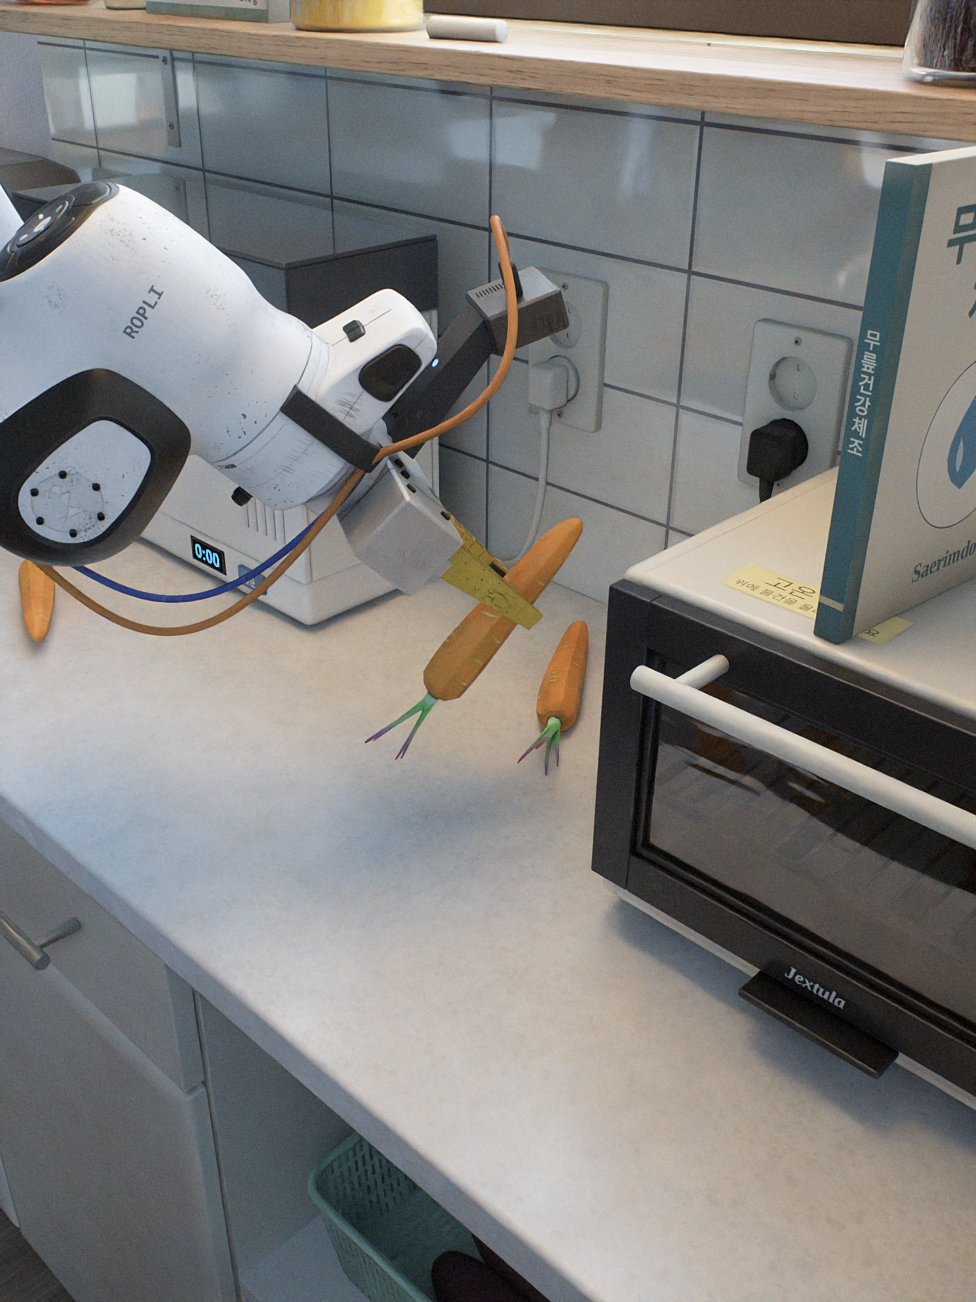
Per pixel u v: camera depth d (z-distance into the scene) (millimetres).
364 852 798
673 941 731
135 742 902
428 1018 677
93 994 940
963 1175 594
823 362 858
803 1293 542
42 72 1423
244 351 613
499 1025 673
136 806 837
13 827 856
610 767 679
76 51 1362
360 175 1122
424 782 864
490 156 1010
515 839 811
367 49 859
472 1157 601
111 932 867
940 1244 563
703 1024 675
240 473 652
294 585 1026
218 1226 964
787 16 874
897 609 596
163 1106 919
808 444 889
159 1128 943
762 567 642
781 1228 569
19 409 593
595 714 941
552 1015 680
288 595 1038
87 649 1017
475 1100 630
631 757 665
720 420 944
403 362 643
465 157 1029
